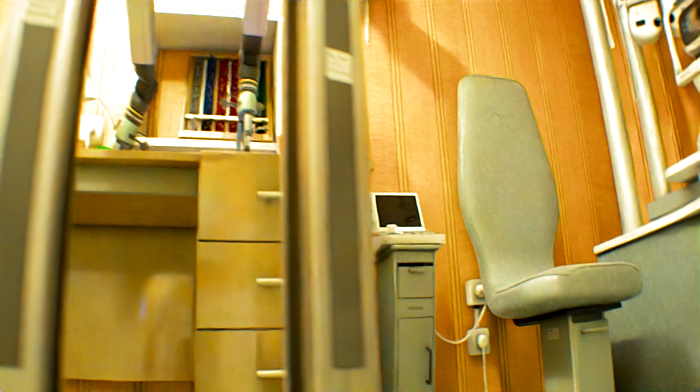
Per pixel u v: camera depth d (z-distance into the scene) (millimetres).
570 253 2117
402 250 1573
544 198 1860
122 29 1834
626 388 1654
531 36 2369
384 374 1640
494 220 1774
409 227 1796
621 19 1978
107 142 1716
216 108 1723
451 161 2064
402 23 2175
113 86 1771
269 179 1135
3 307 352
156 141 1538
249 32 1300
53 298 403
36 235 379
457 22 2260
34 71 405
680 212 1412
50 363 390
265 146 1629
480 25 2294
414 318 1565
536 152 1921
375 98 2043
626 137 1941
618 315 1727
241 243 1083
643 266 1607
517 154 1889
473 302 1883
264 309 1061
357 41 589
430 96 2116
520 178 1857
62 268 446
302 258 527
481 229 1760
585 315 1399
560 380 1413
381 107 2040
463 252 1975
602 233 2191
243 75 1372
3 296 353
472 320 1913
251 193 1116
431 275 1587
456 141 2094
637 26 1789
